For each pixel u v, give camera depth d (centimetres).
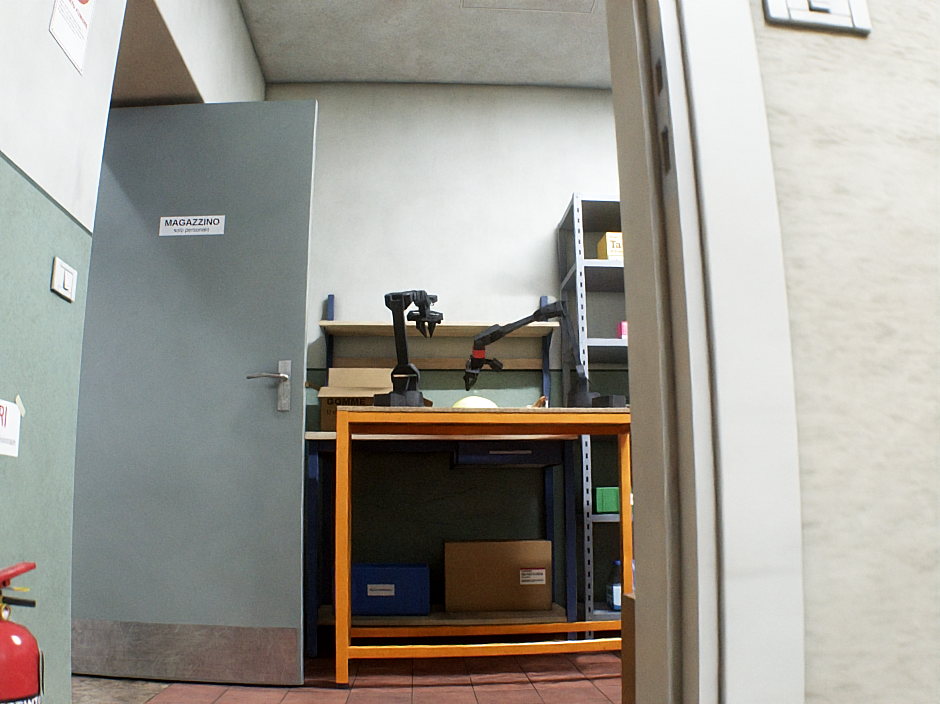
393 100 414.7
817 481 66.8
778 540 64.3
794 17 74.1
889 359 69.3
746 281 68.1
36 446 160.5
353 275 396.4
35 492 159.4
